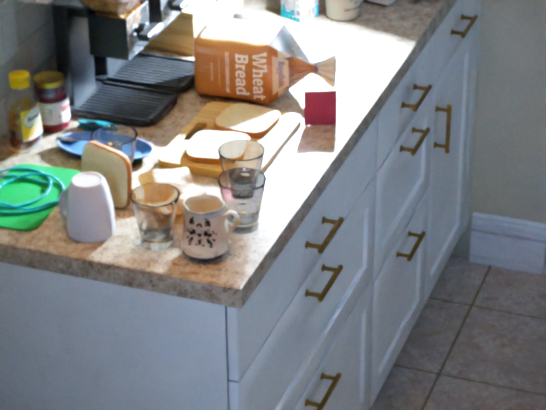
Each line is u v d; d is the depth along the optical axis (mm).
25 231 2829
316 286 3120
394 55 3470
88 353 2844
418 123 3695
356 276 3425
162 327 2758
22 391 2942
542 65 4154
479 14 4127
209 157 3006
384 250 3585
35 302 2831
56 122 3147
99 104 3244
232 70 3232
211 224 2703
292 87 3257
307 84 3346
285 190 2953
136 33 3146
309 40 3541
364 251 3447
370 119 3262
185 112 3235
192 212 2692
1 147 3107
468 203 4396
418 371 4034
